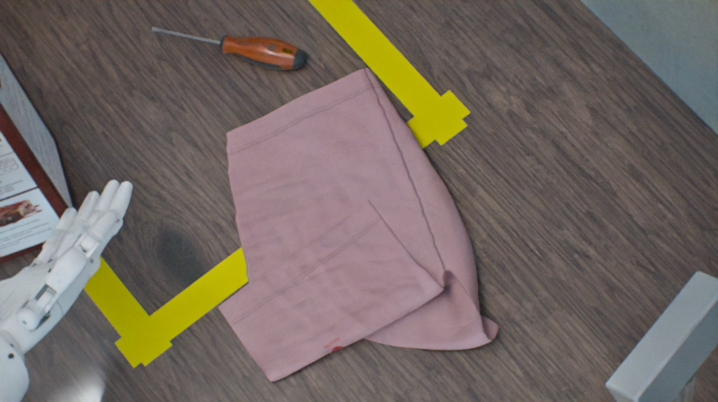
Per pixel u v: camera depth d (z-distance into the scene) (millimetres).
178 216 1586
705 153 1547
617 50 1598
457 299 1513
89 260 1390
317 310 1524
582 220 1537
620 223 1531
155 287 1561
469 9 1634
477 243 1540
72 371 1539
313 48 1638
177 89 1638
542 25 1618
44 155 1523
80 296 1566
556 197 1548
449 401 1486
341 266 1538
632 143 1560
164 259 1571
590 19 1615
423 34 1629
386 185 1557
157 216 1589
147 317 1550
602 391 1473
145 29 1669
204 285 1556
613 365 1481
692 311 1052
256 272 1552
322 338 1509
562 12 1621
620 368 1052
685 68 1954
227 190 1590
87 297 1565
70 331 1554
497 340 1502
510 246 1535
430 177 1549
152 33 1666
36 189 1498
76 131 1634
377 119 1580
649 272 1510
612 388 1046
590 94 1584
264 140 1603
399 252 1527
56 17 1687
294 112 1602
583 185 1550
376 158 1567
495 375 1490
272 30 1651
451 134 1585
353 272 1534
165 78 1645
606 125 1570
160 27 1668
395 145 1565
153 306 1554
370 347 1514
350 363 1510
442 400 1487
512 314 1510
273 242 1561
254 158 1597
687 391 1116
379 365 1506
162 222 1586
